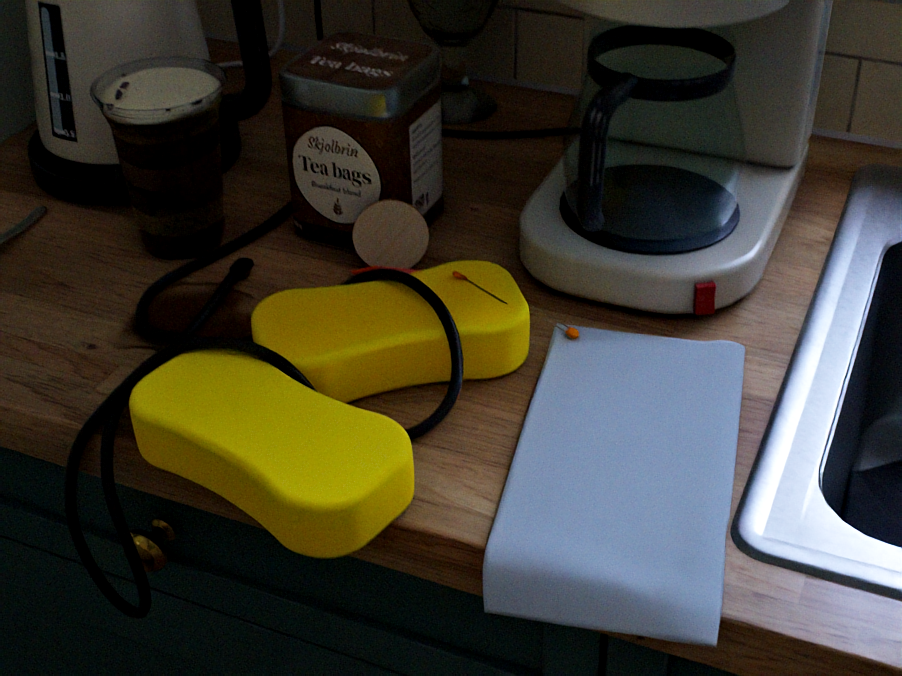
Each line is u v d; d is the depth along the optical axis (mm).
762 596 652
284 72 885
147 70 919
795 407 776
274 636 884
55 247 959
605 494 714
